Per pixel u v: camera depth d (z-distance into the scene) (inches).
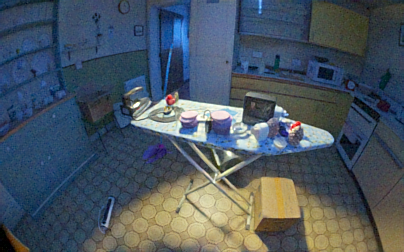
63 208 24.29
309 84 64.76
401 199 16.86
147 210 37.81
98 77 63.24
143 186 46.37
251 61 88.90
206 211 41.15
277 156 67.63
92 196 35.21
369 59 62.94
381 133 35.65
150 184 47.90
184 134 24.06
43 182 21.46
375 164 35.29
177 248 28.20
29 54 19.52
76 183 36.83
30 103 23.94
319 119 71.59
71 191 32.47
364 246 19.59
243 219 38.98
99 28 54.86
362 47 56.94
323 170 57.31
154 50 104.31
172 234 32.06
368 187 35.05
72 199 29.78
